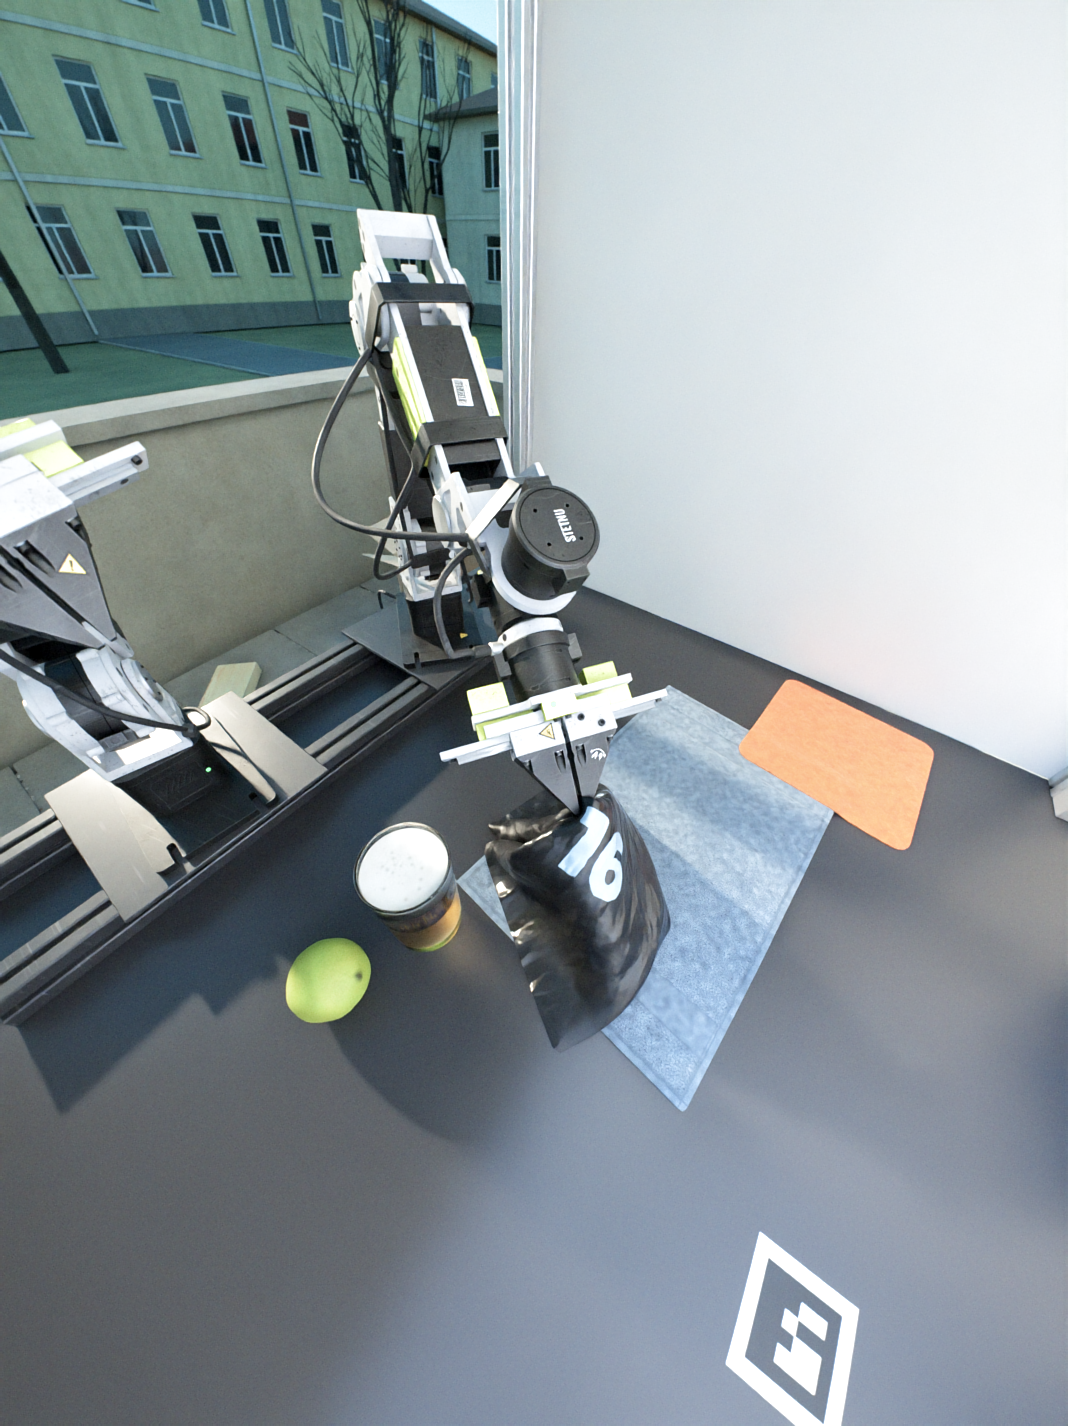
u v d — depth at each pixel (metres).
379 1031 0.373
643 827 0.520
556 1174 0.317
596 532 0.282
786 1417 0.242
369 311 0.334
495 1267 0.283
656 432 0.654
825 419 0.528
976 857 0.516
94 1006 0.371
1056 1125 0.342
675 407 0.619
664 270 0.532
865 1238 0.297
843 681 0.708
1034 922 0.462
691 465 0.653
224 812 0.449
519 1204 0.305
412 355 0.333
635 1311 0.272
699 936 0.437
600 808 0.349
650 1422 0.241
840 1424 0.240
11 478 0.214
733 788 0.566
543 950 0.416
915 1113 0.348
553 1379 0.251
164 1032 0.362
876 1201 0.311
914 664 0.630
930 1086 0.360
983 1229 0.300
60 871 0.451
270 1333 0.257
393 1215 0.298
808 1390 0.250
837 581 0.627
